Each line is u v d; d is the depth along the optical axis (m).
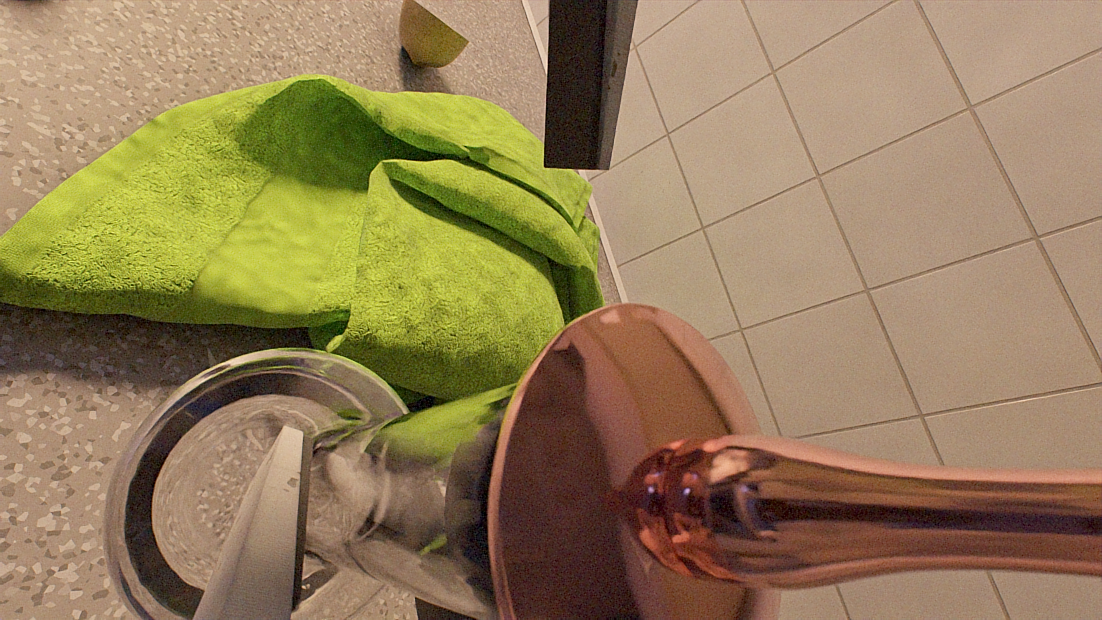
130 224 0.190
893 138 0.383
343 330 0.243
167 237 0.199
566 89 0.081
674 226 0.488
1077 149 0.325
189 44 0.254
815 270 0.416
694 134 0.474
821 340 0.415
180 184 0.221
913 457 0.380
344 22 0.347
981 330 0.355
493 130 0.353
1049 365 0.335
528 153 0.346
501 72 0.493
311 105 0.277
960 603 0.365
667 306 0.494
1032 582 0.342
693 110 0.474
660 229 0.496
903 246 0.381
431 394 0.265
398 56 0.379
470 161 0.319
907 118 0.378
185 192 0.222
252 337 0.229
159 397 0.195
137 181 0.208
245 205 0.242
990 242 0.351
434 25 0.352
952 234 0.363
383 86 0.355
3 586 0.150
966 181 0.358
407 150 0.344
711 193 0.466
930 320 0.372
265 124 0.254
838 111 0.404
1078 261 0.326
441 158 0.364
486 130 0.350
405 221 0.274
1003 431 0.349
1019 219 0.342
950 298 0.365
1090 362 0.324
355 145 0.310
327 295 0.232
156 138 0.222
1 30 0.196
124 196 0.198
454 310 0.258
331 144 0.296
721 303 0.463
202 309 0.199
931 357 0.372
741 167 0.450
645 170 0.505
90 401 0.179
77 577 0.162
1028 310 0.341
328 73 0.319
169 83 0.239
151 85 0.233
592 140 0.079
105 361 0.186
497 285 0.289
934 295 0.370
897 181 0.382
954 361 0.364
